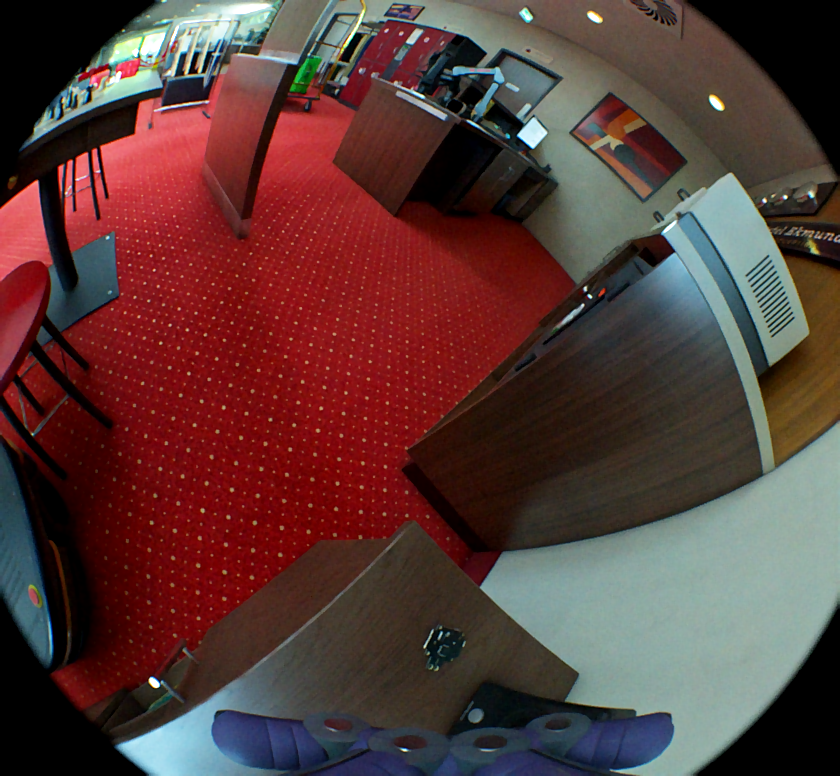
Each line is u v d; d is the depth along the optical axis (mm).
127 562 348
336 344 986
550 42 1393
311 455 773
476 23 1585
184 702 85
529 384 498
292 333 913
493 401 564
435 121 1133
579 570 488
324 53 3526
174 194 849
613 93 1499
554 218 2923
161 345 638
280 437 748
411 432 979
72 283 419
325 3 227
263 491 657
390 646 191
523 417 536
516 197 2691
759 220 188
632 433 403
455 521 848
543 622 423
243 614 348
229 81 538
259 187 1165
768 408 277
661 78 783
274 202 1165
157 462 519
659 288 290
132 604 296
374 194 1613
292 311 950
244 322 832
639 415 384
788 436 193
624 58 913
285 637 161
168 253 747
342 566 312
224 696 94
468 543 867
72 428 364
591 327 384
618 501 467
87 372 444
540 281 2381
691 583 238
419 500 876
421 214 1831
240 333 809
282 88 475
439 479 794
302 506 694
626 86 1322
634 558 394
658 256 478
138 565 366
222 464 626
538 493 593
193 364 683
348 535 718
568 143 2274
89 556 270
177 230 802
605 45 899
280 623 229
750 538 185
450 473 751
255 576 539
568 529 580
